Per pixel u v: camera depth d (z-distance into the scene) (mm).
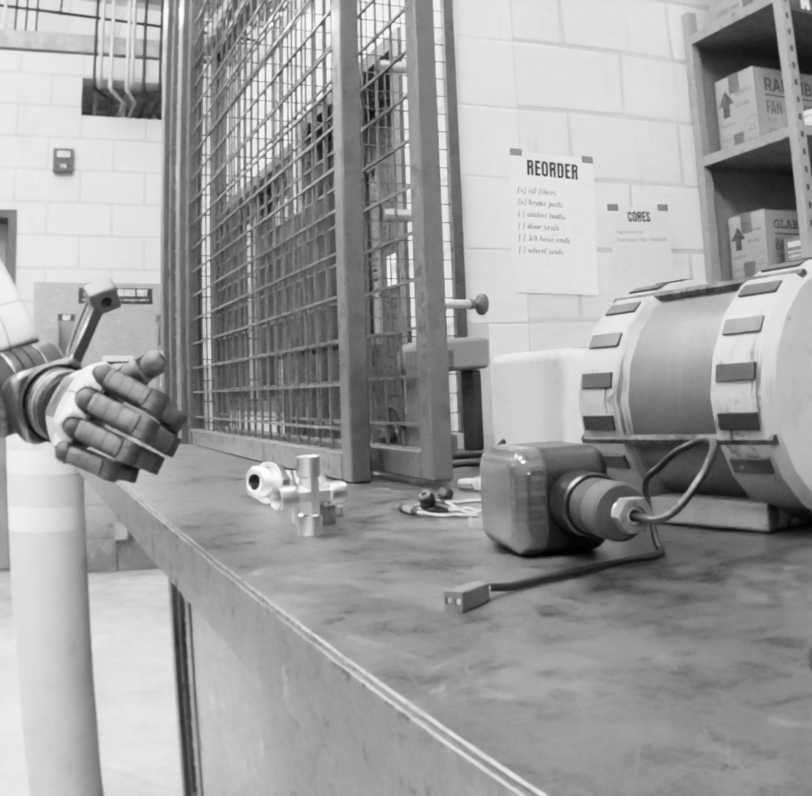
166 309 2287
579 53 2956
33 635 1882
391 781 295
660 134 3031
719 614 379
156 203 6109
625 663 321
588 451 562
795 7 2734
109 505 1215
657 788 211
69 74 6008
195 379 2014
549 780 222
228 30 1780
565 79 2918
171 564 719
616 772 224
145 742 2690
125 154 6077
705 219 3012
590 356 677
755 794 201
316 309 1223
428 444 966
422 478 979
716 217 3047
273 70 1463
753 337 557
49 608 1897
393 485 1017
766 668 299
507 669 323
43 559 1911
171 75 2371
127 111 7338
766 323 554
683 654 326
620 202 2926
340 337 1090
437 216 1006
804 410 550
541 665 326
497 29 2850
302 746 1188
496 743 251
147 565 5704
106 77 6104
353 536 658
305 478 669
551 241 2802
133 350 5880
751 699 270
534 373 1208
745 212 3100
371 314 3896
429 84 1027
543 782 221
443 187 2794
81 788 1851
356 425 1058
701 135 3047
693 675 300
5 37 5870
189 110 2103
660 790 210
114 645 3852
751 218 2933
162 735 2760
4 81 5828
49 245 5793
